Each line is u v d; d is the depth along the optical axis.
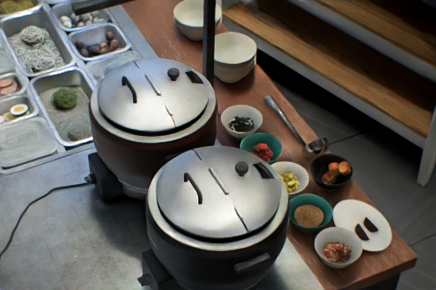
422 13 3.203
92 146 2.271
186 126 1.951
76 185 2.165
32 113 2.358
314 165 2.192
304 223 2.067
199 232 1.698
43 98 2.473
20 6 2.758
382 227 2.085
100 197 2.142
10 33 2.700
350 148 3.530
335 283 1.982
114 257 2.008
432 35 3.107
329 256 1.992
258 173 1.796
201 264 1.725
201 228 1.699
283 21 3.713
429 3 3.238
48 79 2.480
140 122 1.916
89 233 2.060
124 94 1.967
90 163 2.107
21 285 1.951
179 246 1.718
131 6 2.756
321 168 2.210
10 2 2.735
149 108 1.935
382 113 3.330
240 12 3.759
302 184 2.160
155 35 2.648
